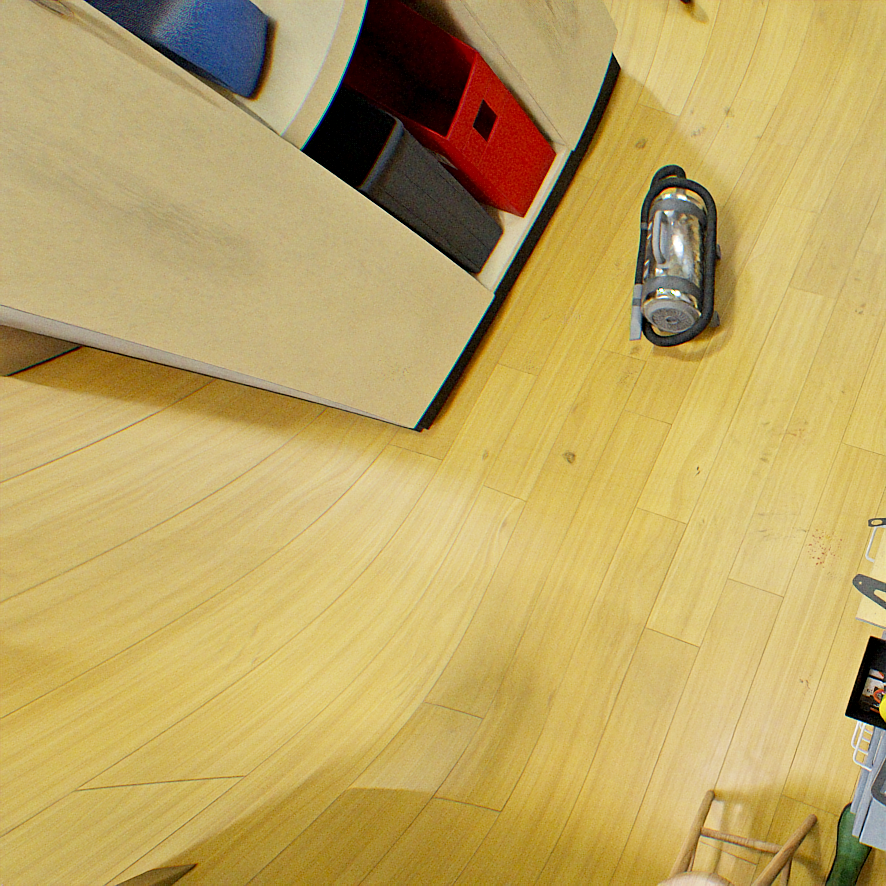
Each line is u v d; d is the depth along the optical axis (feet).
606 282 6.291
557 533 5.512
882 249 6.211
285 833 4.960
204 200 4.529
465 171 5.812
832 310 6.031
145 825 5.065
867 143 6.651
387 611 5.382
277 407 5.993
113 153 4.377
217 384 6.053
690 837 3.991
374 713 5.138
